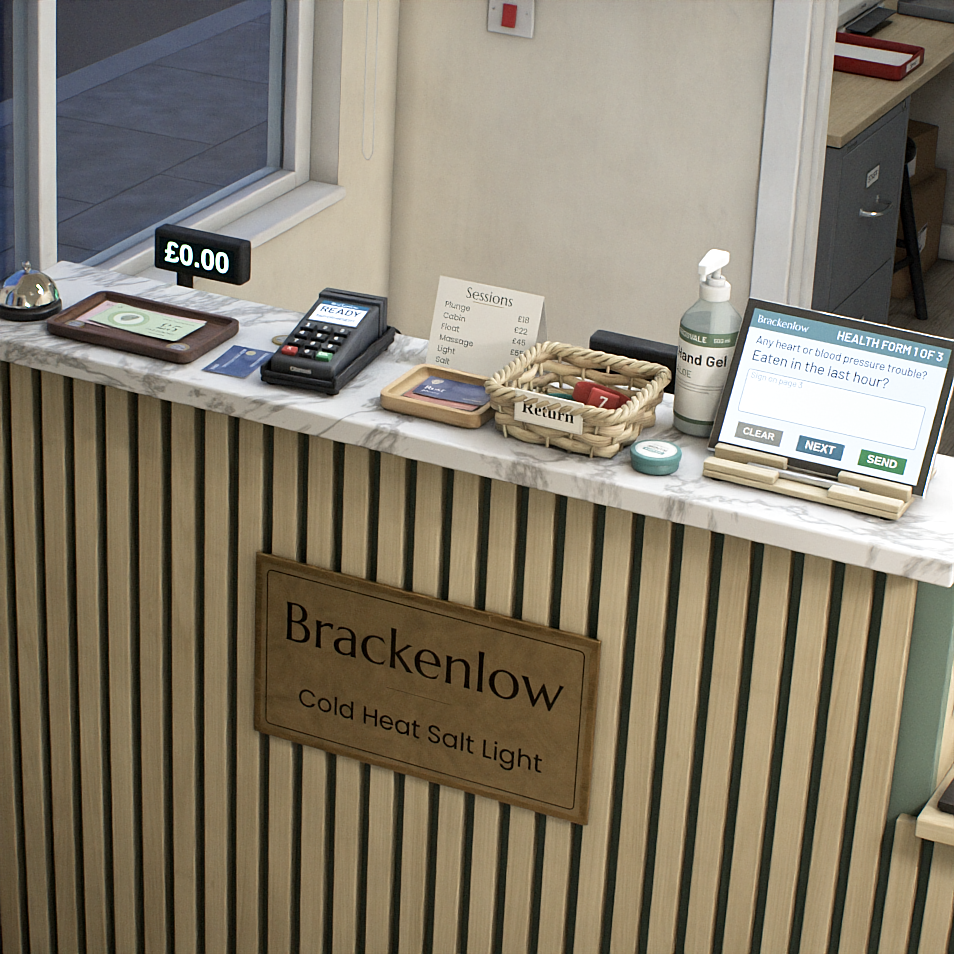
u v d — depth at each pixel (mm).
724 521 2864
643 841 3128
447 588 3144
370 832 3298
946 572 2771
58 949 3608
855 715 2948
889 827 2998
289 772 3320
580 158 4774
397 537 3127
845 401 2920
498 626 3102
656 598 3005
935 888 2979
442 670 3157
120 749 3428
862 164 5468
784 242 4646
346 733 3251
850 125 5361
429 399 3063
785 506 2872
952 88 6754
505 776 3172
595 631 3076
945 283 6747
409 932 3327
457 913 3286
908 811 2981
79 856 3546
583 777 3124
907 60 5785
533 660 3097
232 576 3269
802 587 2920
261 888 3421
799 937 3102
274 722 3294
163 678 3361
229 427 3181
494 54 4775
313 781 3308
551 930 3231
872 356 2919
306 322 3151
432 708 3183
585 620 3058
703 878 3109
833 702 2953
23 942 3642
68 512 3339
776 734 3020
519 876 3223
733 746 3040
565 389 3096
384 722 3221
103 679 3413
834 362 2932
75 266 3435
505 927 3259
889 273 5831
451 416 3016
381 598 3159
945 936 2995
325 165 4758
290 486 3168
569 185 4803
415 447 3000
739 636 2976
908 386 2899
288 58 4655
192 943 3494
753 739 3014
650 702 3056
